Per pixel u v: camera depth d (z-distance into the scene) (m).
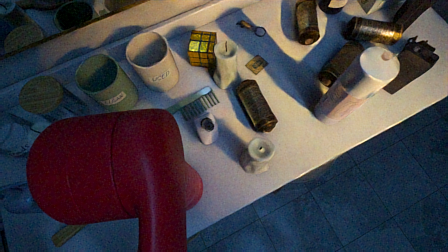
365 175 1.233
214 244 1.148
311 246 1.138
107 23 0.482
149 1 0.483
